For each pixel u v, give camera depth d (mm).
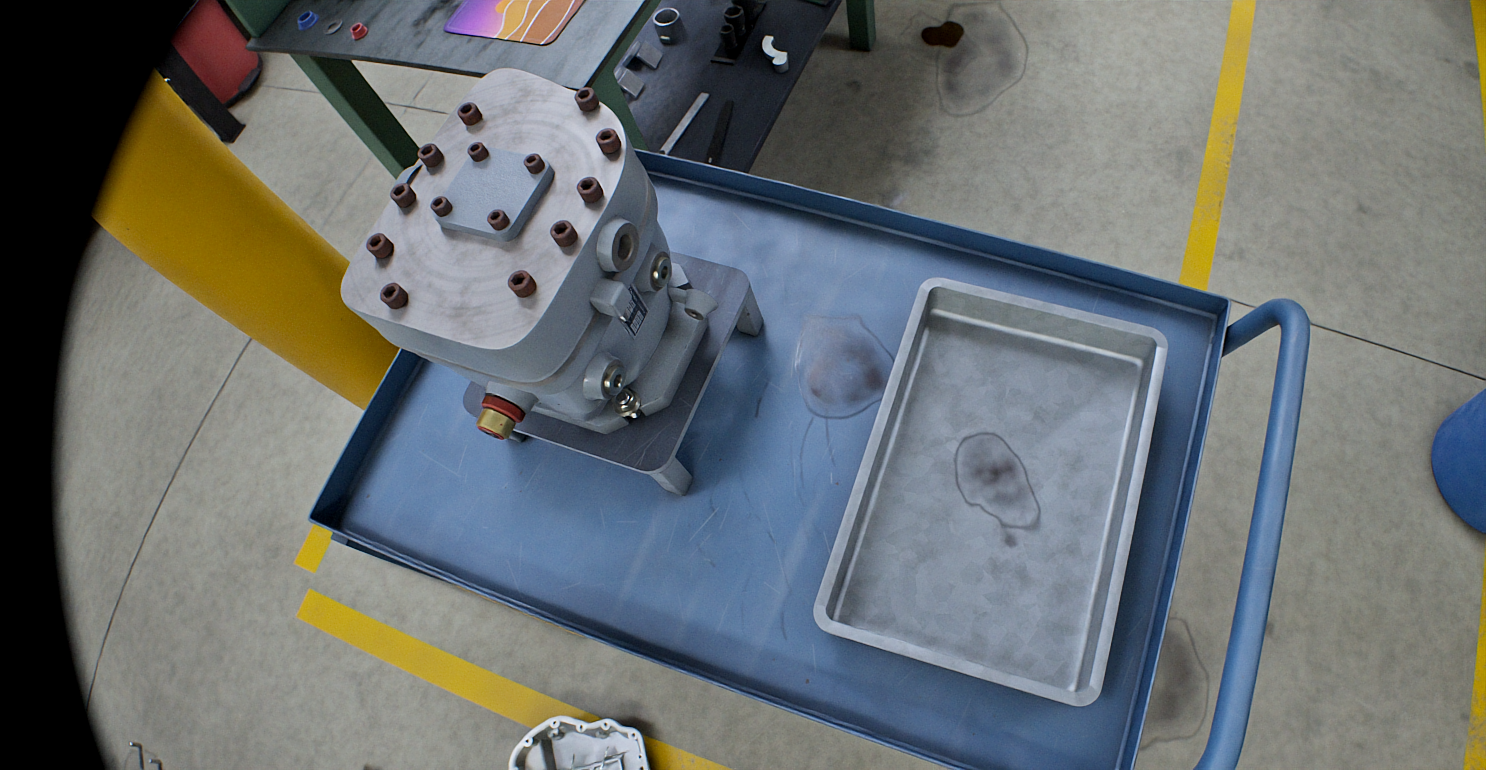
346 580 1537
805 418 755
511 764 1336
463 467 748
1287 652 1435
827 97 1960
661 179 867
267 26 1006
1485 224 1779
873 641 628
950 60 1993
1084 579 688
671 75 1749
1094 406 748
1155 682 1425
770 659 674
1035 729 647
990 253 813
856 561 700
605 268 514
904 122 1921
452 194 495
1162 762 1374
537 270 480
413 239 494
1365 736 1374
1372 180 1829
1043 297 796
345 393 1054
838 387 766
